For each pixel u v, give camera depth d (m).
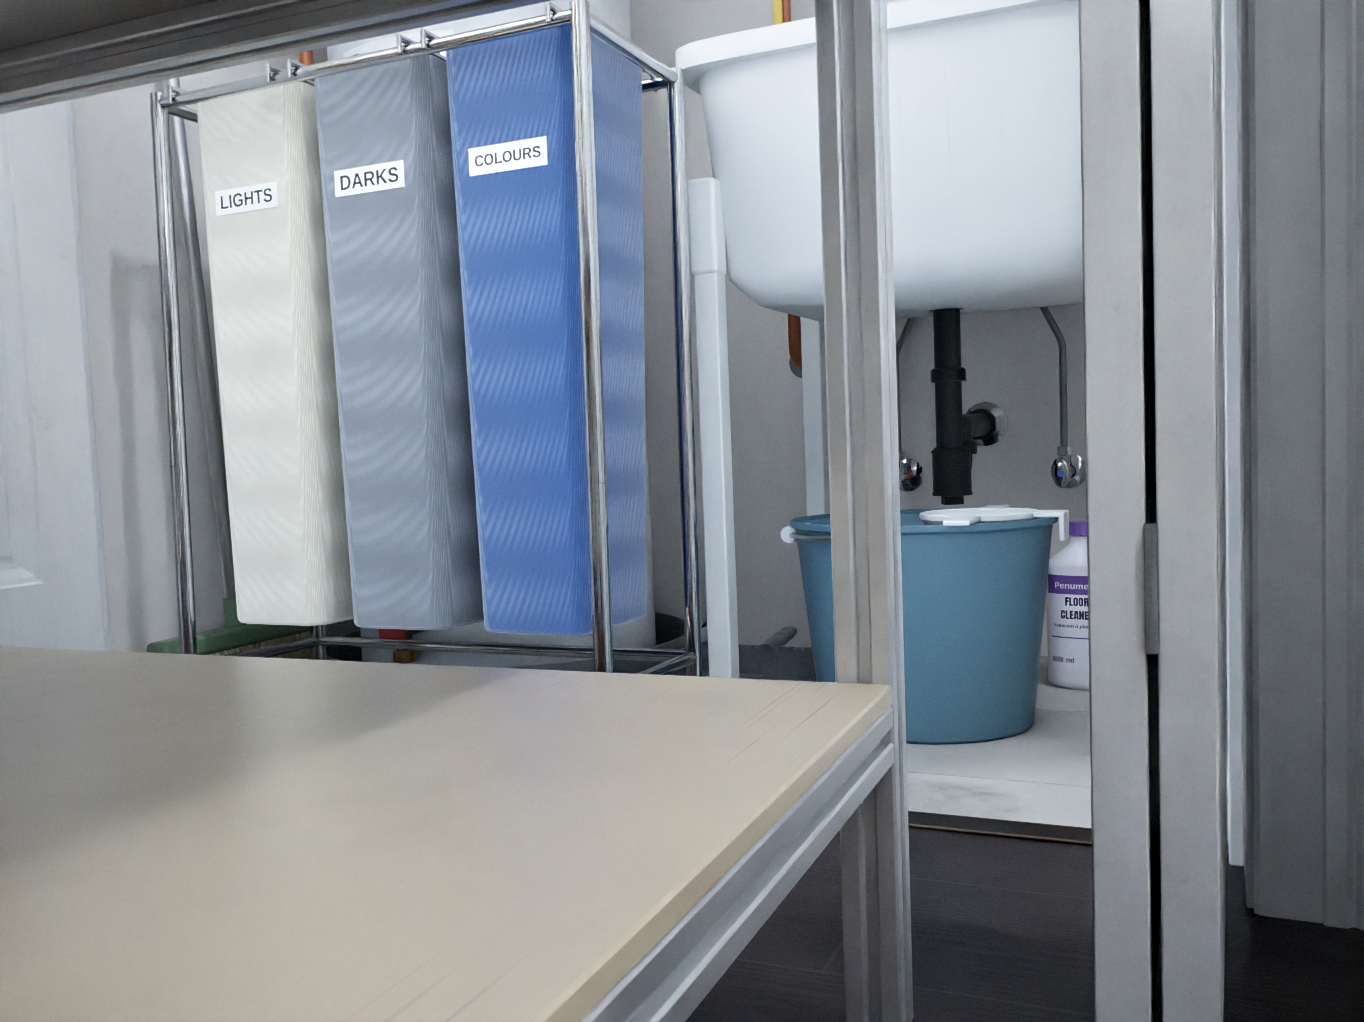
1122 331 0.622
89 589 1.424
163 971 0.319
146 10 0.809
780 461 2.057
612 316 1.330
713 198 1.462
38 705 0.684
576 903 0.355
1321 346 0.823
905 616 1.362
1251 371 0.846
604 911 0.348
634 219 1.379
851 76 0.641
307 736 0.582
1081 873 0.964
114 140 1.612
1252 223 0.838
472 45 1.282
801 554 1.479
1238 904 0.890
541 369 1.279
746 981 0.795
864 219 0.637
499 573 1.322
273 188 1.411
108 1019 0.293
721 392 1.482
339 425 1.405
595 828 0.425
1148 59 0.841
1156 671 0.793
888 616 0.649
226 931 0.344
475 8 0.743
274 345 1.430
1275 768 0.856
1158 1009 0.735
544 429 1.283
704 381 1.487
